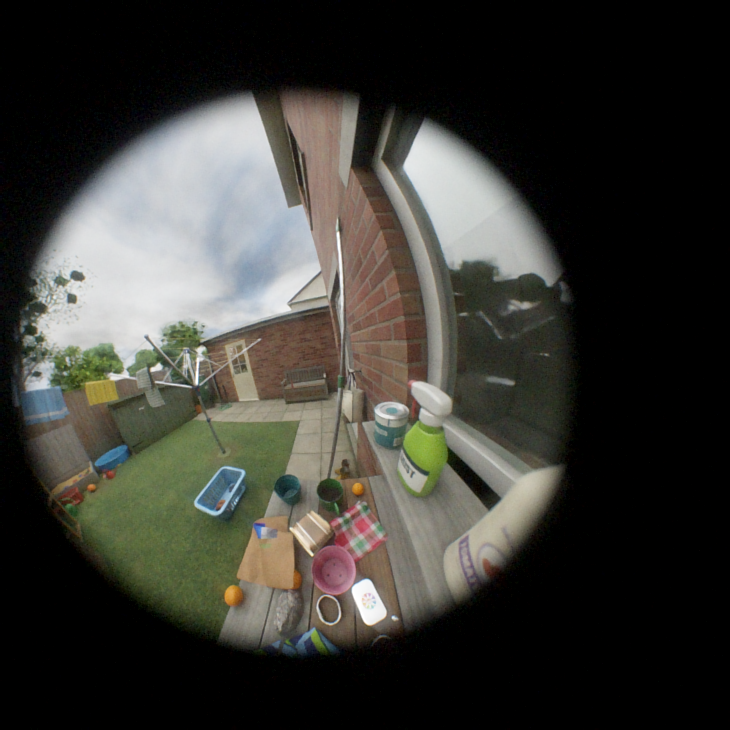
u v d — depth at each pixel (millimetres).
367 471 843
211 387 4528
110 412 1541
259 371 3947
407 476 154
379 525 247
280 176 1101
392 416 246
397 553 154
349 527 269
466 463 159
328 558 190
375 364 600
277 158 788
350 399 866
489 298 367
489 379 470
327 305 2986
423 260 221
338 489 407
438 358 268
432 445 123
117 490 744
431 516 94
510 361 390
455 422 237
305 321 3387
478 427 220
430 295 245
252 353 3857
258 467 1488
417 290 277
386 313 399
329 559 191
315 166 393
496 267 290
